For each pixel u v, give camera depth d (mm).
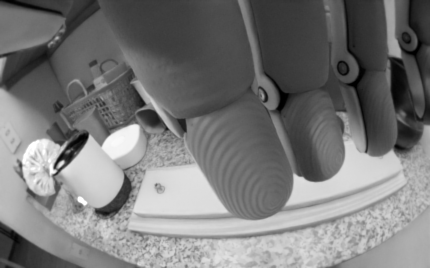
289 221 134
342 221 127
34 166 145
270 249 133
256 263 125
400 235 144
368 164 131
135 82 356
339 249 107
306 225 130
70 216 203
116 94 341
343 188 125
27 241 786
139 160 272
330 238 120
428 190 72
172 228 154
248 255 133
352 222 121
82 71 483
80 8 251
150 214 157
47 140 179
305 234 133
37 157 154
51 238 332
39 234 272
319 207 134
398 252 123
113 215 197
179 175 188
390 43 155
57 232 383
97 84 336
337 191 125
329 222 133
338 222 129
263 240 141
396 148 156
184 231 150
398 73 105
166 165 254
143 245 158
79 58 439
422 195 78
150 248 155
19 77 232
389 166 117
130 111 396
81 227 184
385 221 99
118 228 180
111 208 192
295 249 125
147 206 163
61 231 409
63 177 132
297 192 139
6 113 195
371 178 119
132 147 255
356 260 311
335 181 134
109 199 184
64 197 244
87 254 495
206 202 154
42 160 163
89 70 484
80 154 144
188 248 150
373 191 120
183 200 161
